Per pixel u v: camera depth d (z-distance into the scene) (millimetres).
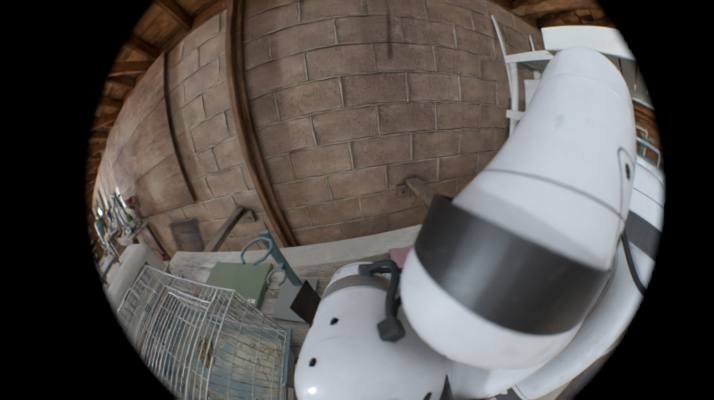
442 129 1083
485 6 624
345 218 1262
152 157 591
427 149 1127
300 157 1001
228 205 1029
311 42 699
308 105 871
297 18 598
